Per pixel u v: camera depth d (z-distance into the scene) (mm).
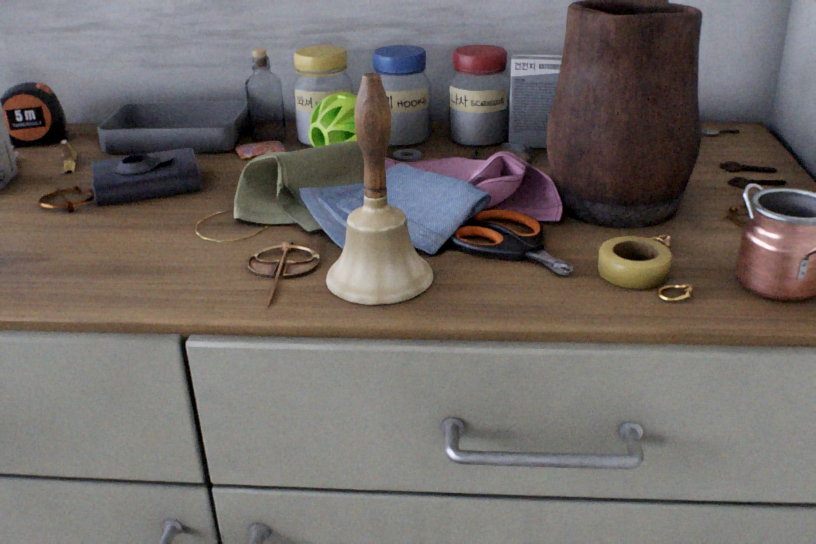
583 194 713
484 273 656
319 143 844
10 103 923
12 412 647
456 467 635
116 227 753
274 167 785
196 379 616
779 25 908
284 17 951
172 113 991
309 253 695
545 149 893
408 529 670
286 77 984
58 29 979
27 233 748
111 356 612
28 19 976
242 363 605
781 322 581
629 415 598
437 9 932
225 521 683
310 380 607
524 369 587
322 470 647
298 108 906
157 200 804
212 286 651
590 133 680
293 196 761
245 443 641
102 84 1007
